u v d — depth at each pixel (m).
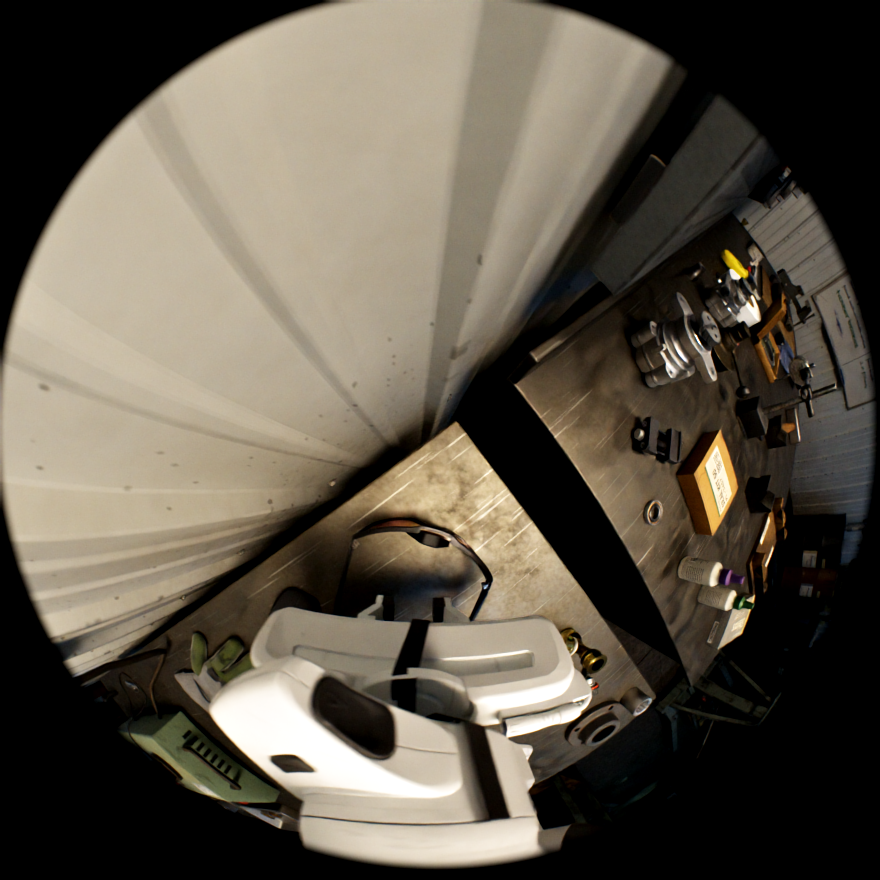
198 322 0.059
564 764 0.200
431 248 0.106
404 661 0.108
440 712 0.095
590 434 0.273
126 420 0.055
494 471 0.299
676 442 0.257
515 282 0.199
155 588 0.171
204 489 0.138
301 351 0.111
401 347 0.180
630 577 0.431
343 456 0.314
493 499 0.293
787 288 0.518
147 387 0.054
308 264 0.071
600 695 0.242
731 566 0.254
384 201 0.068
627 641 1.026
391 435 0.396
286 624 0.132
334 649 0.121
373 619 0.166
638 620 0.440
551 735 0.223
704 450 0.257
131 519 0.072
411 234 0.091
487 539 0.284
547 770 0.197
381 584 0.267
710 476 0.243
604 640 0.264
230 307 0.065
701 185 0.055
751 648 0.943
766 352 0.342
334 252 0.076
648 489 0.267
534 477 0.604
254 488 0.204
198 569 0.265
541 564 0.282
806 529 0.761
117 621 0.128
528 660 0.120
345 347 0.129
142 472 0.078
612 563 0.478
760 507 0.246
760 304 0.429
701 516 0.244
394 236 0.087
